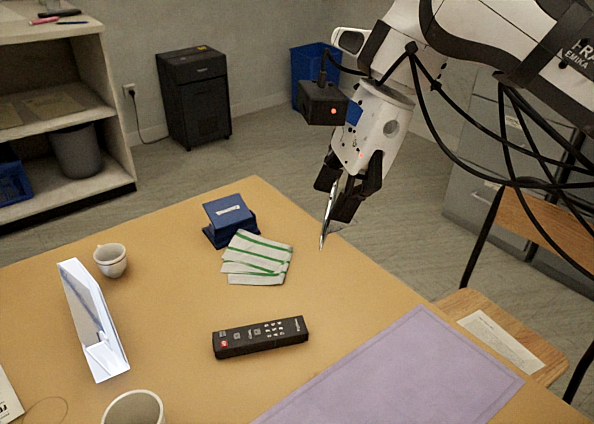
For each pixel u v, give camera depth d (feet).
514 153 6.550
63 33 6.428
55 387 2.530
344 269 3.295
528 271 6.992
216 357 2.651
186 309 2.978
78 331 2.437
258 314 2.948
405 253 7.282
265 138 10.429
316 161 9.615
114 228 3.649
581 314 6.329
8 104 7.677
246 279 3.189
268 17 10.623
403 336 2.822
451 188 7.632
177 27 9.431
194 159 9.610
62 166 8.141
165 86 9.386
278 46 11.164
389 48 1.687
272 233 3.619
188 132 9.606
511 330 4.165
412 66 1.650
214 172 9.203
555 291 6.666
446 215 8.011
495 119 6.590
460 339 2.812
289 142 10.288
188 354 2.703
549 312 6.346
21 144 8.545
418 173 9.255
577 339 5.990
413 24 1.634
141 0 8.773
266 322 2.789
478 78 6.571
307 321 2.907
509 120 6.424
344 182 8.962
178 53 9.265
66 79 8.489
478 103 6.707
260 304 3.017
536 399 2.508
